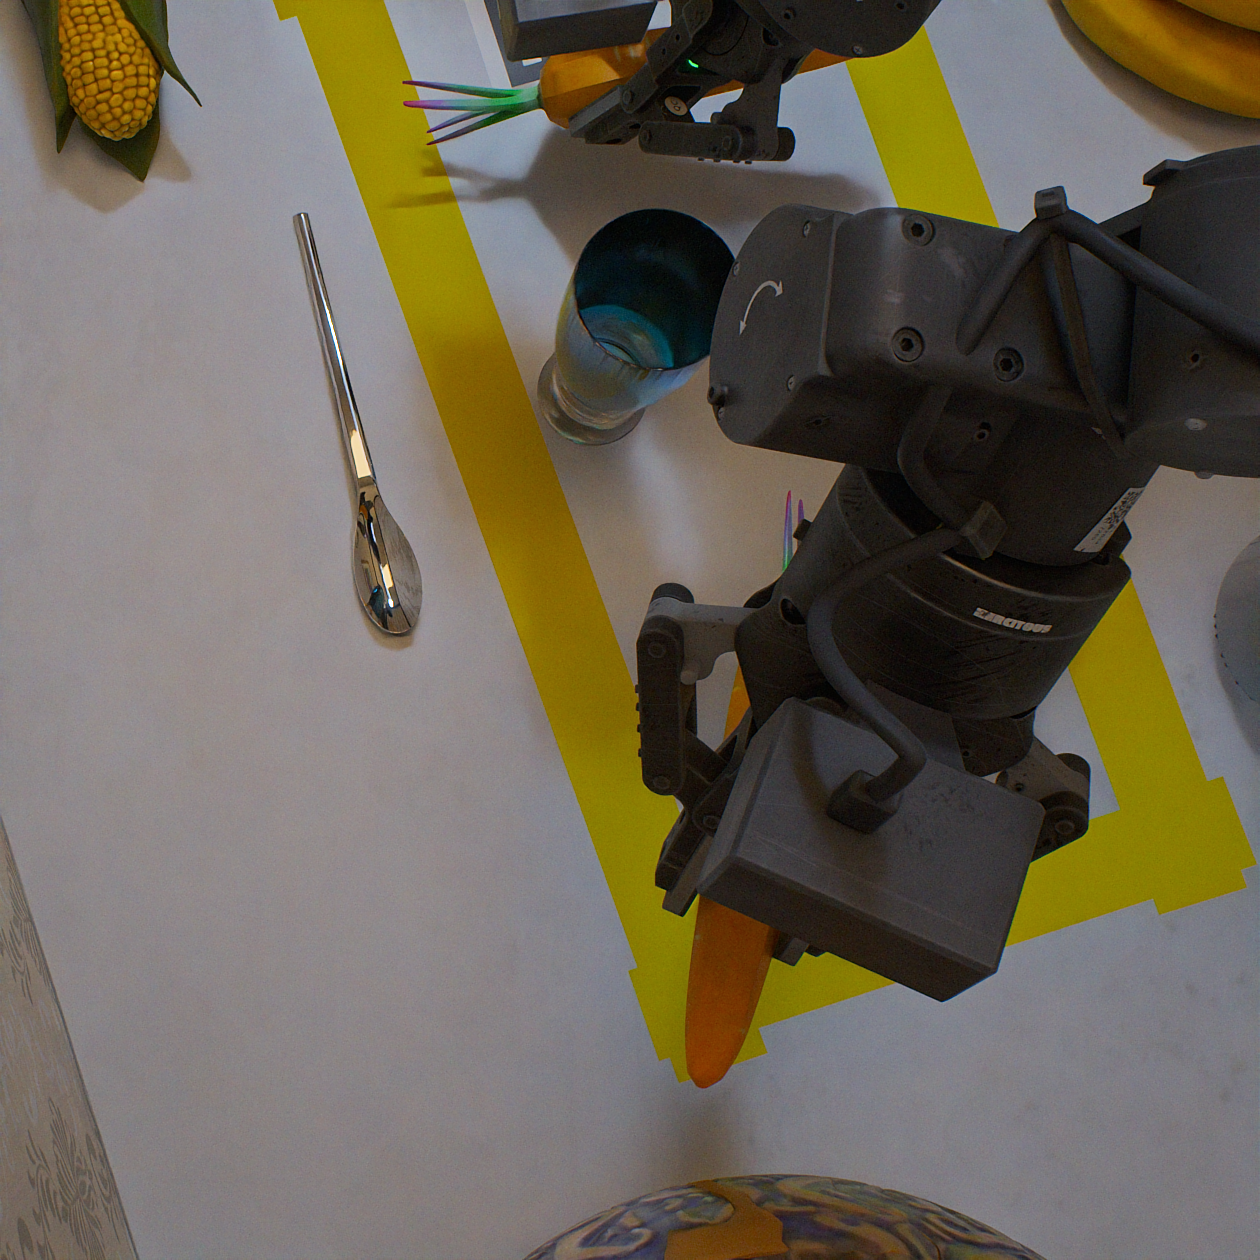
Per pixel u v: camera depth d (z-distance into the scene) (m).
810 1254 0.600
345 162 0.857
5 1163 0.591
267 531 0.836
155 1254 0.797
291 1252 0.797
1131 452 0.445
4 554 0.836
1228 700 0.823
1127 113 0.857
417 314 0.848
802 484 0.837
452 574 0.833
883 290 0.448
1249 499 0.834
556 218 0.853
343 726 0.825
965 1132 0.801
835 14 0.607
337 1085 0.806
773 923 0.504
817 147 0.856
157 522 0.837
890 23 0.597
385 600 0.829
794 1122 0.802
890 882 0.482
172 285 0.850
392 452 0.840
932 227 0.452
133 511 0.838
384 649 0.829
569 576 0.832
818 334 0.460
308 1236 0.798
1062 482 0.492
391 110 0.860
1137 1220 0.796
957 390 0.455
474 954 0.812
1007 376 0.452
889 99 0.858
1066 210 0.440
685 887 0.625
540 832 0.818
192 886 0.817
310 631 0.830
